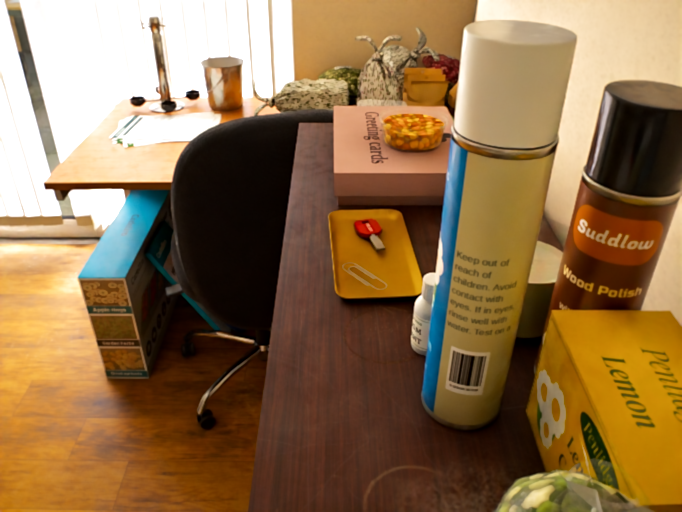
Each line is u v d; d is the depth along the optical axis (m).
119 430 1.813
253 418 1.862
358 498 0.336
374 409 0.393
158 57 2.020
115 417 1.857
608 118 0.308
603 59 0.518
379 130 0.710
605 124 0.311
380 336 0.455
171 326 2.236
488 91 0.264
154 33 1.979
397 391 0.407
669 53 0.413
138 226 2.029
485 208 0.291
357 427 0.380
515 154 0.273
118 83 2.289
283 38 2.210
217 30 2.190
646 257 0.332
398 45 2.037
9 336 2.176
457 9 2.094
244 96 2.329
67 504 1.592
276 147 1.171
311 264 0.538
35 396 1.926
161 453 1.743
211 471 1.692
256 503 0.333
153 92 2.308
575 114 0.582
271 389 0.408
